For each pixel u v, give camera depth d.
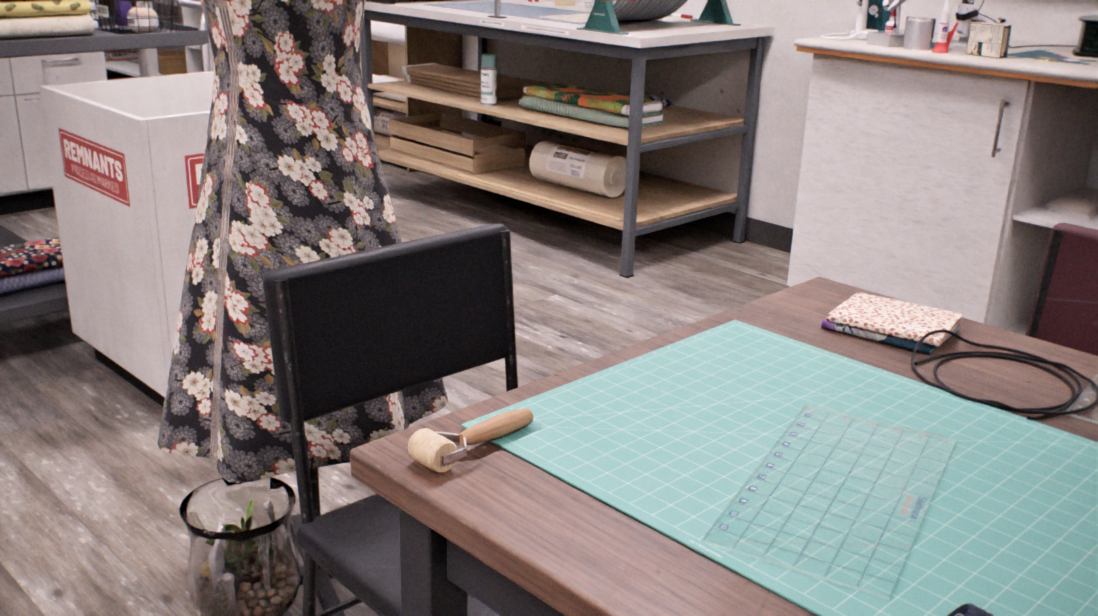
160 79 3.029
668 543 0.885
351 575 1.351
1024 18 3.413
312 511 1.446
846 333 1.346
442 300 1.535
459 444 1.039
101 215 2.713
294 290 1.373
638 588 0.825
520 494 0.953
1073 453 1.050
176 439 1.784
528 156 4.916
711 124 4.096
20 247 3.258
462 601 1.081
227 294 1.691
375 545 1.398
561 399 1.134
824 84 3.343
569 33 3.792
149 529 2.263
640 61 3.638
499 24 4.041
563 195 4.258
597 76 4.791
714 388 1.171
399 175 5.309
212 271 1.720
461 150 4.555
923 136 3.147
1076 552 0.884
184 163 2.527
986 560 0.869
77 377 2.971
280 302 1.359
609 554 0.868
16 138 4.362
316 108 1.684
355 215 1.758
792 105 4.100
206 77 3.123
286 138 1.667
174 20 7.580
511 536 0.889
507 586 0.971
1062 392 1.194
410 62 5.209
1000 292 3.138
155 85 3.024
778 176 4.218
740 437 1.063
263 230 1.677
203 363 1.753
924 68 3.098
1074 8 3.300
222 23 1.618
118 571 2.119
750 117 4.179
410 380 1.520
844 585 0.830
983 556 0.874
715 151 4.413
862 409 1.131
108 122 2.550
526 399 1.132
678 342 1.295
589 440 1.048
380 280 1.458
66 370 3.013
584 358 3.194
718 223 4.482
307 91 1.670
